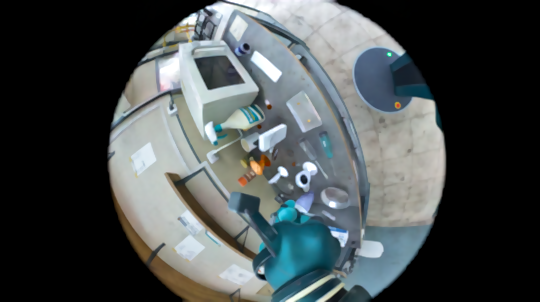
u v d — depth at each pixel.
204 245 0.454
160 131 0.403
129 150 0.226
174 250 0.302
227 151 0.699
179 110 0.494
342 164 0.335
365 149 0.902
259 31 0.196
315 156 0.384
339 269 0.473
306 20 0.401
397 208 0.775
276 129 0.374
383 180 0.863
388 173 0.784
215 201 0.588
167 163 0.428
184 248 0.356
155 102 0.355
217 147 0.657
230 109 0.377
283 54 0.232
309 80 0.249
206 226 0.367
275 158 0.590
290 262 0.055
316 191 0.514
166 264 0.200
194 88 0.216
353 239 0.509
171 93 0.407
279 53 0.236
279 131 0.387
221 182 0.638
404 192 0.653
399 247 0.461
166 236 0.307
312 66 0.628
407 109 0.377
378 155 0.812
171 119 0.456
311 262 0.054
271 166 0.673
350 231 0.490
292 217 0.118
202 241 0.456
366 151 0.903
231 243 0.452
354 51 0.427
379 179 0.903
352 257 0.521
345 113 0.705
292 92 0.310
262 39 0.219
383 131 0.667
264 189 0.828
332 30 0.380
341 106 0.695
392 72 0.245
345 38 0.380
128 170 0.213
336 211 0.487
